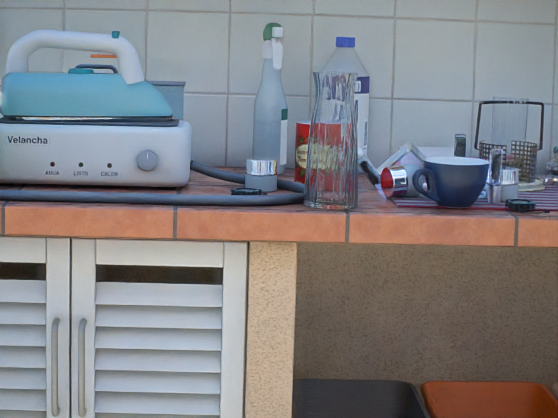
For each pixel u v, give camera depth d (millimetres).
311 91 2605
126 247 2118
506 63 2610
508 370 2708
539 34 2604
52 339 2099
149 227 2074
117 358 2155
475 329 2693
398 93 2611
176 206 2105
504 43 2604
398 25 2592
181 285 2150
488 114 2623
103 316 2143
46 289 2125
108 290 2141
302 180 2315
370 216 2084
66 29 2571
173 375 2168
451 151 2551
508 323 2694
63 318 2131
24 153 2239
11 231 2068
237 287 2134
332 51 2595
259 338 2136
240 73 2595
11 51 2283
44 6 2563
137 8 2570
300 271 2664
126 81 2293
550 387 2717
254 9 2578
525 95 2620
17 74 2269
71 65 2582
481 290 2682
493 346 2700
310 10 2582
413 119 2620
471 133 2627
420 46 2599
